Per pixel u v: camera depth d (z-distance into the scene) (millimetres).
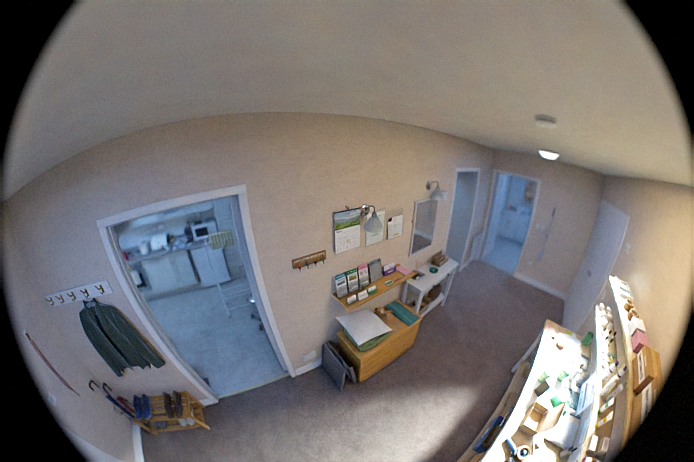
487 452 424
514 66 272
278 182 1185
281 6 179
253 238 1175
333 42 322
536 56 191
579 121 370
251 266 1250
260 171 1099
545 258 2638
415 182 1955
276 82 549
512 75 319
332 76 543
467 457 649
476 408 1211
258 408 1333
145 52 144
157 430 564
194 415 1005
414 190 1981
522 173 2823
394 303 2238
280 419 1264
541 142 1123
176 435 681
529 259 2944
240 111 877
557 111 404
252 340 2189
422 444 996
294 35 278
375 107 1032
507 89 420
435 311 2720
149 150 666
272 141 1083
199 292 2918
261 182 1122
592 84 141
